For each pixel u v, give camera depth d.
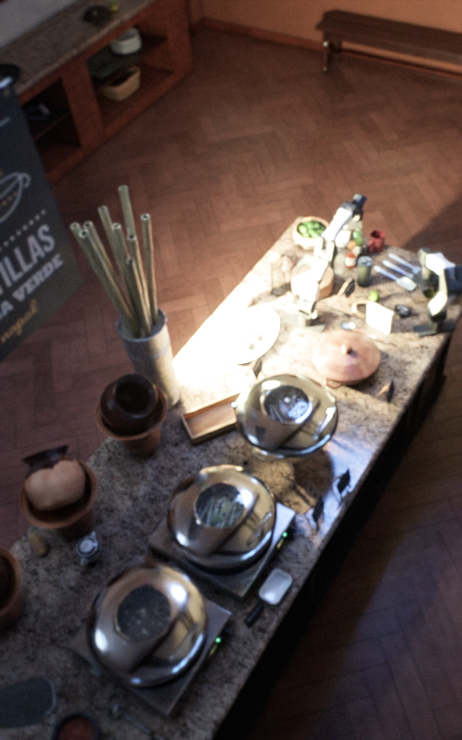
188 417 3.090
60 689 2.418
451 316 3.369
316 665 3.277
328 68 6.756
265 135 6.111
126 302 2.660
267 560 2.611
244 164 5.861
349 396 3.114
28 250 2.001
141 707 2.360
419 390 3.596
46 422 4.306
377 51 6.639
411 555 3.581
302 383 2.796
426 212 5.285
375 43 6.218
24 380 4.537
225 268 5.065
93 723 2.251
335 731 3.094
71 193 5.794
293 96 6.483
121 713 2.351
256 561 2.579
